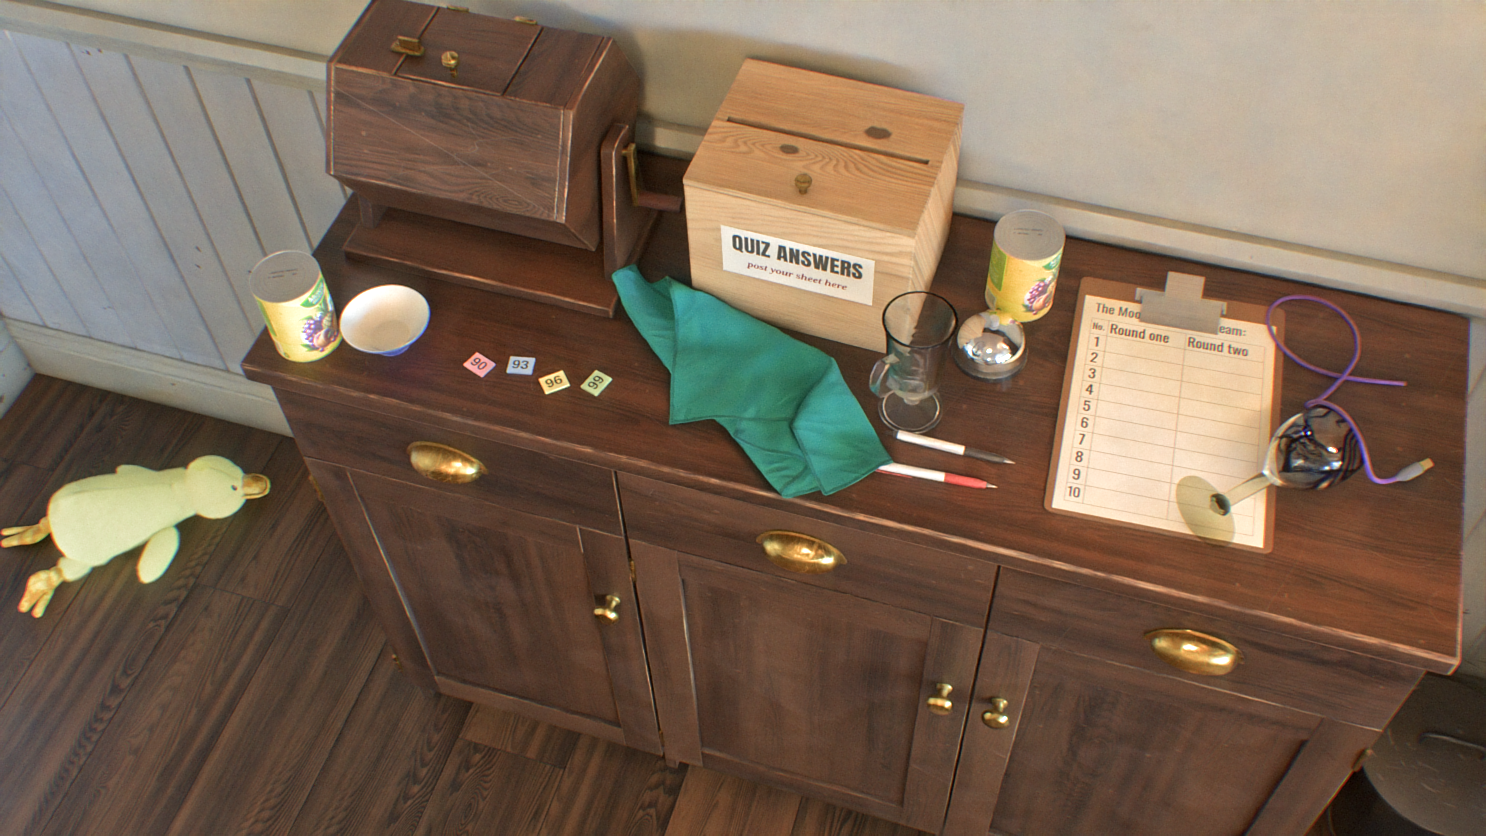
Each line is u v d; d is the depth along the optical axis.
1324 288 1.691
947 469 1.544
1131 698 1.691
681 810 2.274
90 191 2.323
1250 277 1.690
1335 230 1.634
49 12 1.985
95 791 2.321
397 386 1.632
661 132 1.810
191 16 1.930
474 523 1.829
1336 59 1.466
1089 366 1.616
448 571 1.978
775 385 1.608
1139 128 1.606
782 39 1.660
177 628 2.490
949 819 2.098
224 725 2.382
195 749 2.358
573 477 1.667
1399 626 1.420
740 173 1.530
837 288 1.580
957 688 1.783
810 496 1.529
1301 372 1.606
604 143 1.582
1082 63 1.562
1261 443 1.548
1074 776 1.890
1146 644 1.575
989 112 1.652
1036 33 1.550
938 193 1.560
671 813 2.272
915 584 1.623
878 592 1.661
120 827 2.284
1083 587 1.526
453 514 1.827
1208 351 1.623
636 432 1.585
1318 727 1.601
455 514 1.825
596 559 1.805
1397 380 1.596
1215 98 1.546
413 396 1.623
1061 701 1.746
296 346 1.634
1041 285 1.615
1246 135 1.570
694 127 1.808
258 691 2.416
